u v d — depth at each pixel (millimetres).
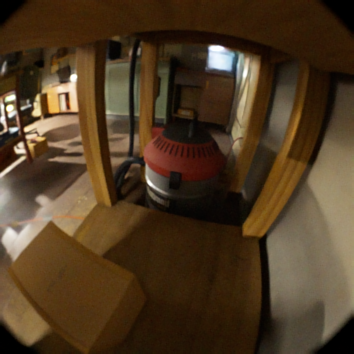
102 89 320
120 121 2014
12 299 177
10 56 1038
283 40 121
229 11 96
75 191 804
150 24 168
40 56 1937
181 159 466
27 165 967
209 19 133
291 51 145
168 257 378
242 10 84
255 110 576
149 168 539
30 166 960
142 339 180
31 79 1029
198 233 452
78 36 164
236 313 238
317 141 251
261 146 659
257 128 616
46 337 89
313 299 119
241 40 423
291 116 257
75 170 978
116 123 1929
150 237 427
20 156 1087
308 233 232
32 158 1070
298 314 128
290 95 380
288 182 305
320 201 219
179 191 511
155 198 579
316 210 226
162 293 290
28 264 119
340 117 159
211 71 1596
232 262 367
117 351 138
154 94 664
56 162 1044
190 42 483
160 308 256
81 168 1005
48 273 123
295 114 239
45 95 2091
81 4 62
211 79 1617
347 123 140
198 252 396
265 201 350
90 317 95
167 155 477
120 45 1806
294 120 244
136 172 1021
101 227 432
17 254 374
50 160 1064
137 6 100
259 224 395
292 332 101
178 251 396
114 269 155
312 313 95
